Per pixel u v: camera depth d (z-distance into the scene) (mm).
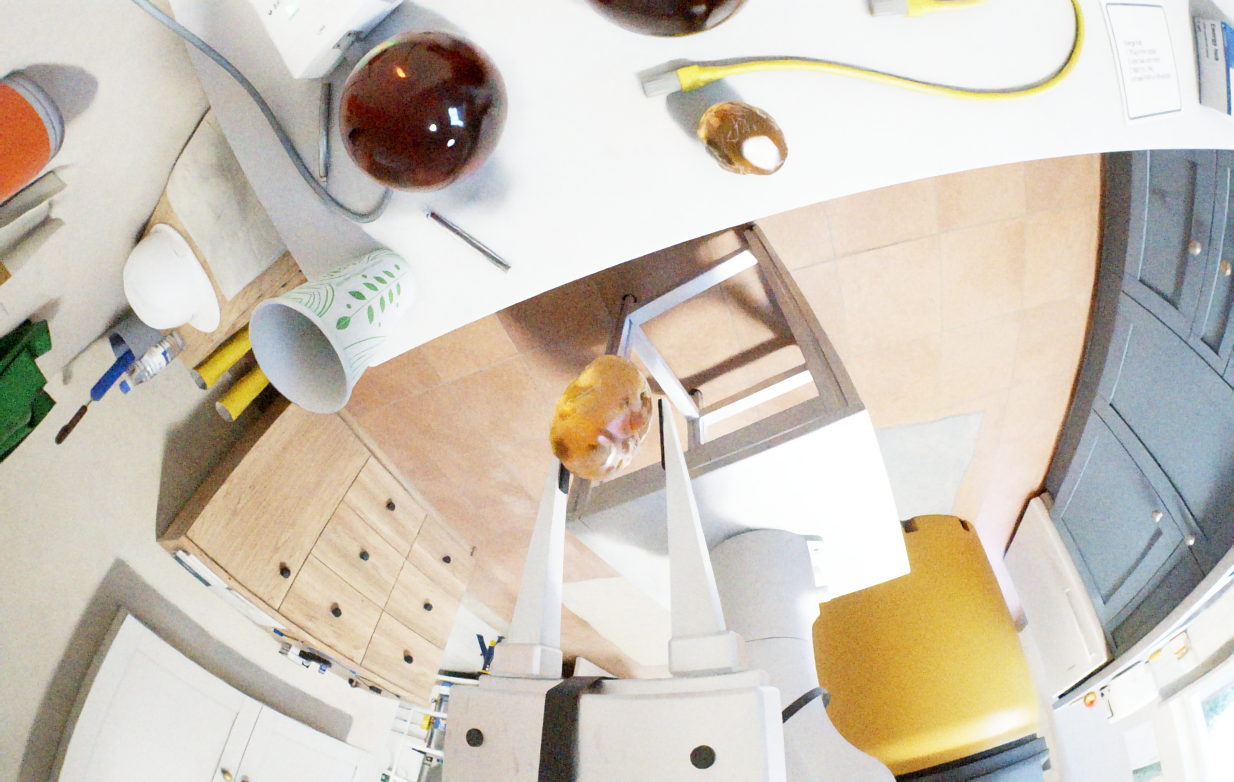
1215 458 377
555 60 194
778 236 949
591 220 254
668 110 208
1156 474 612
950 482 1390
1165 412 570
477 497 1703
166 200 515
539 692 107
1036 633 1263
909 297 988
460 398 1374
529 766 92
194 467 1089
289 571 1027
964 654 1037
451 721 109
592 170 235
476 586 2252
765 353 1154
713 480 472
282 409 1214
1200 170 258
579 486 601
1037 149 171
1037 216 763
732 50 182
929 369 1111
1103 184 634
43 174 167
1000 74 150
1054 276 846
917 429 1252
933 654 1093
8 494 370
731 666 101
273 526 1045
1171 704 538
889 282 973
